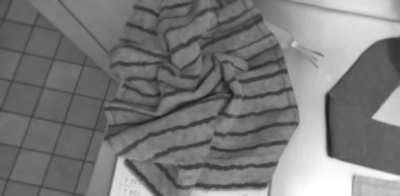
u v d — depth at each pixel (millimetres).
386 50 420
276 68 383
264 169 370
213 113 363
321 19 440
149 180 379
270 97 406
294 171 394
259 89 404
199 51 382
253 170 372
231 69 381
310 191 389
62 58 1371
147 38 421
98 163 394
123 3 586
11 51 1376
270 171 371
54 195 1245
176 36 367
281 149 373
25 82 1346
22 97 1331
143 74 408
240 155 370
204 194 382
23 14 1415
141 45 401
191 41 365
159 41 414
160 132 355
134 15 424
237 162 366
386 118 410
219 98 375
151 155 355
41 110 1320
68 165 1271
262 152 369
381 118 410
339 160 393
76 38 803
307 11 443
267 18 440
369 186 389
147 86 400
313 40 433
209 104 367
